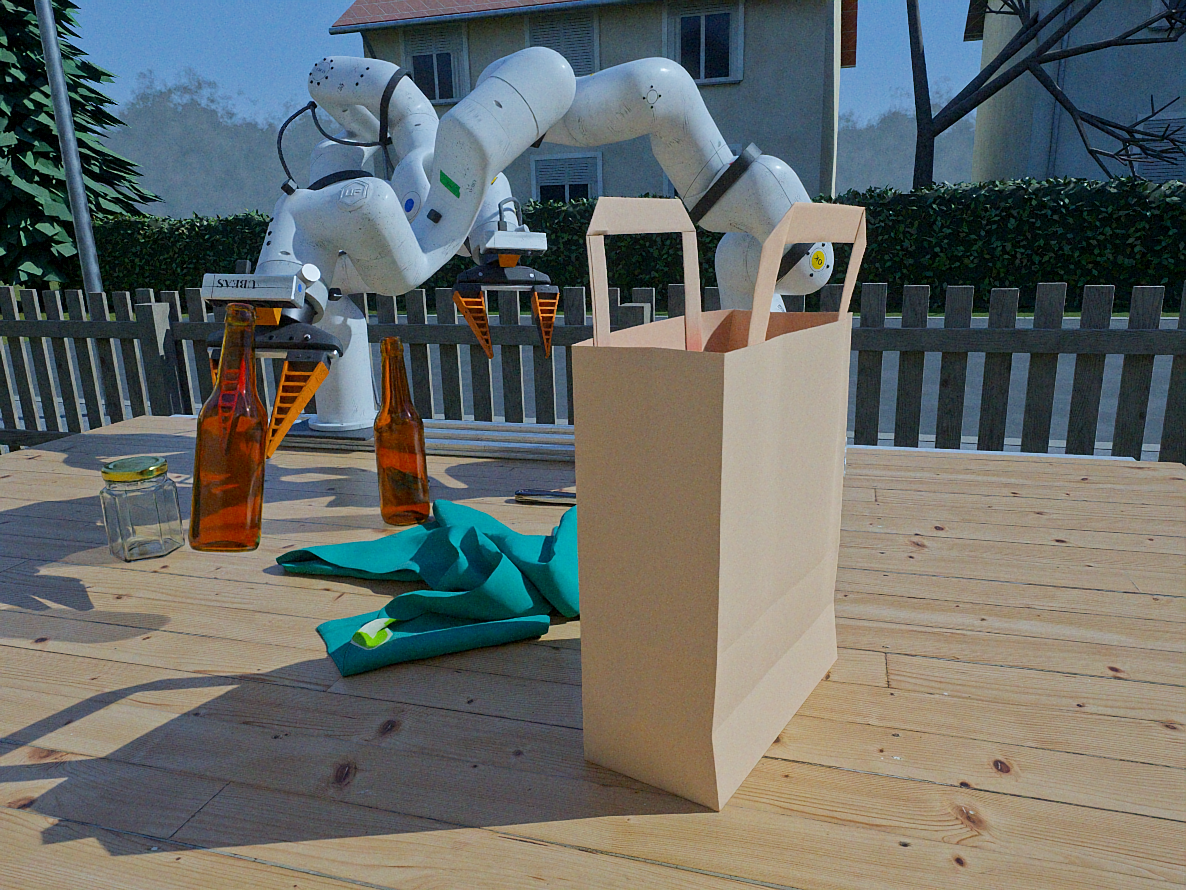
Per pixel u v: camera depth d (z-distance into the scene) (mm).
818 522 613
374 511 1091
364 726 621
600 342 538
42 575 917
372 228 870
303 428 1442
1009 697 635
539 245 1180
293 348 855
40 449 1461
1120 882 460
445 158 957
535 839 502
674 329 630
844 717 615
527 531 1004
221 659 725
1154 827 500
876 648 711
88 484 1247
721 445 468
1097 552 897
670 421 486
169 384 3500
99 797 553
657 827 509
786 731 600
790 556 579
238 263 819
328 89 1389
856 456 1276
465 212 972
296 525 1048
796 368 542
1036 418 2652
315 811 532
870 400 2786
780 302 1221
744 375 478
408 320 3214
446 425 1483
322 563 889
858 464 1235
